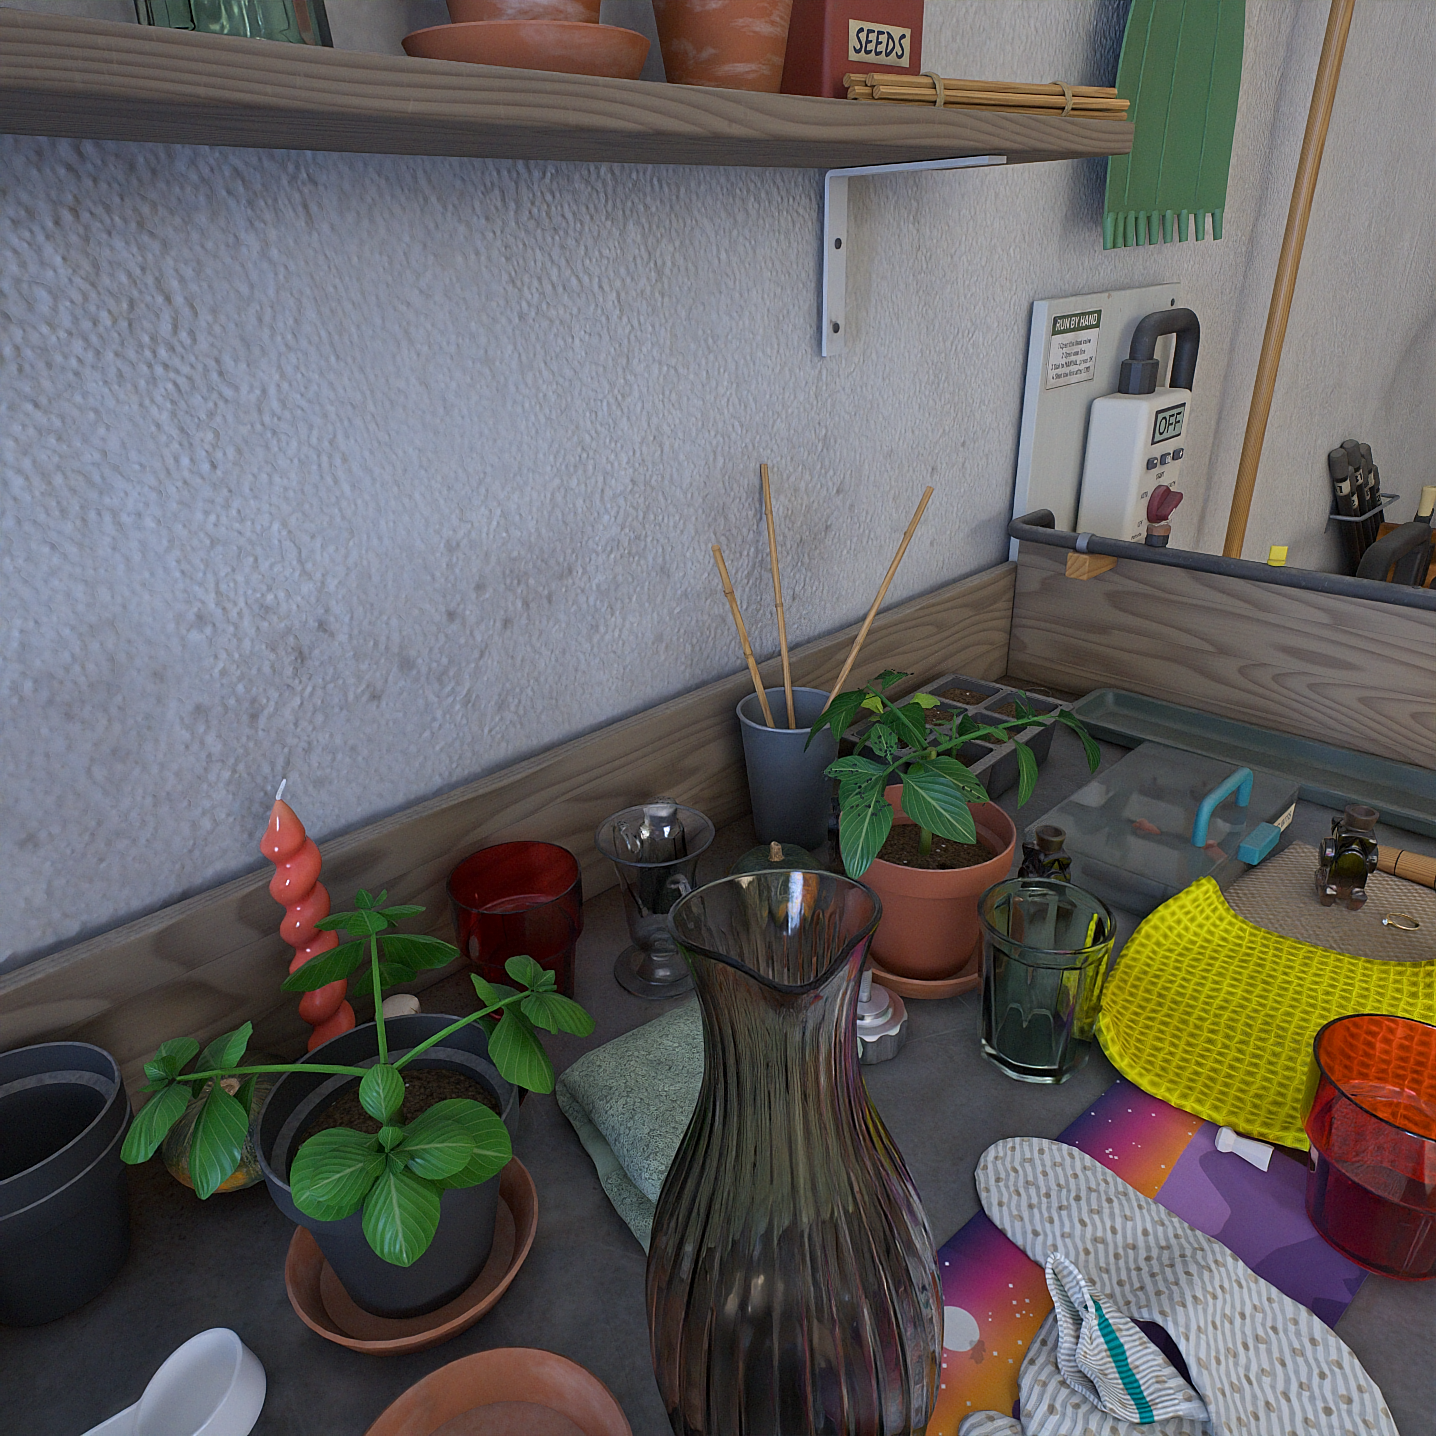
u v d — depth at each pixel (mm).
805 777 805
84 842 560
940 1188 546
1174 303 1237
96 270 495
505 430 668
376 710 660
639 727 777
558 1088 591
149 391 523
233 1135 421
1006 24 914
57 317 489
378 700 659
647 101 474
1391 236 1768
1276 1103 582
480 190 614
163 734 572
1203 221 1157
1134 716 1049
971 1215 531
